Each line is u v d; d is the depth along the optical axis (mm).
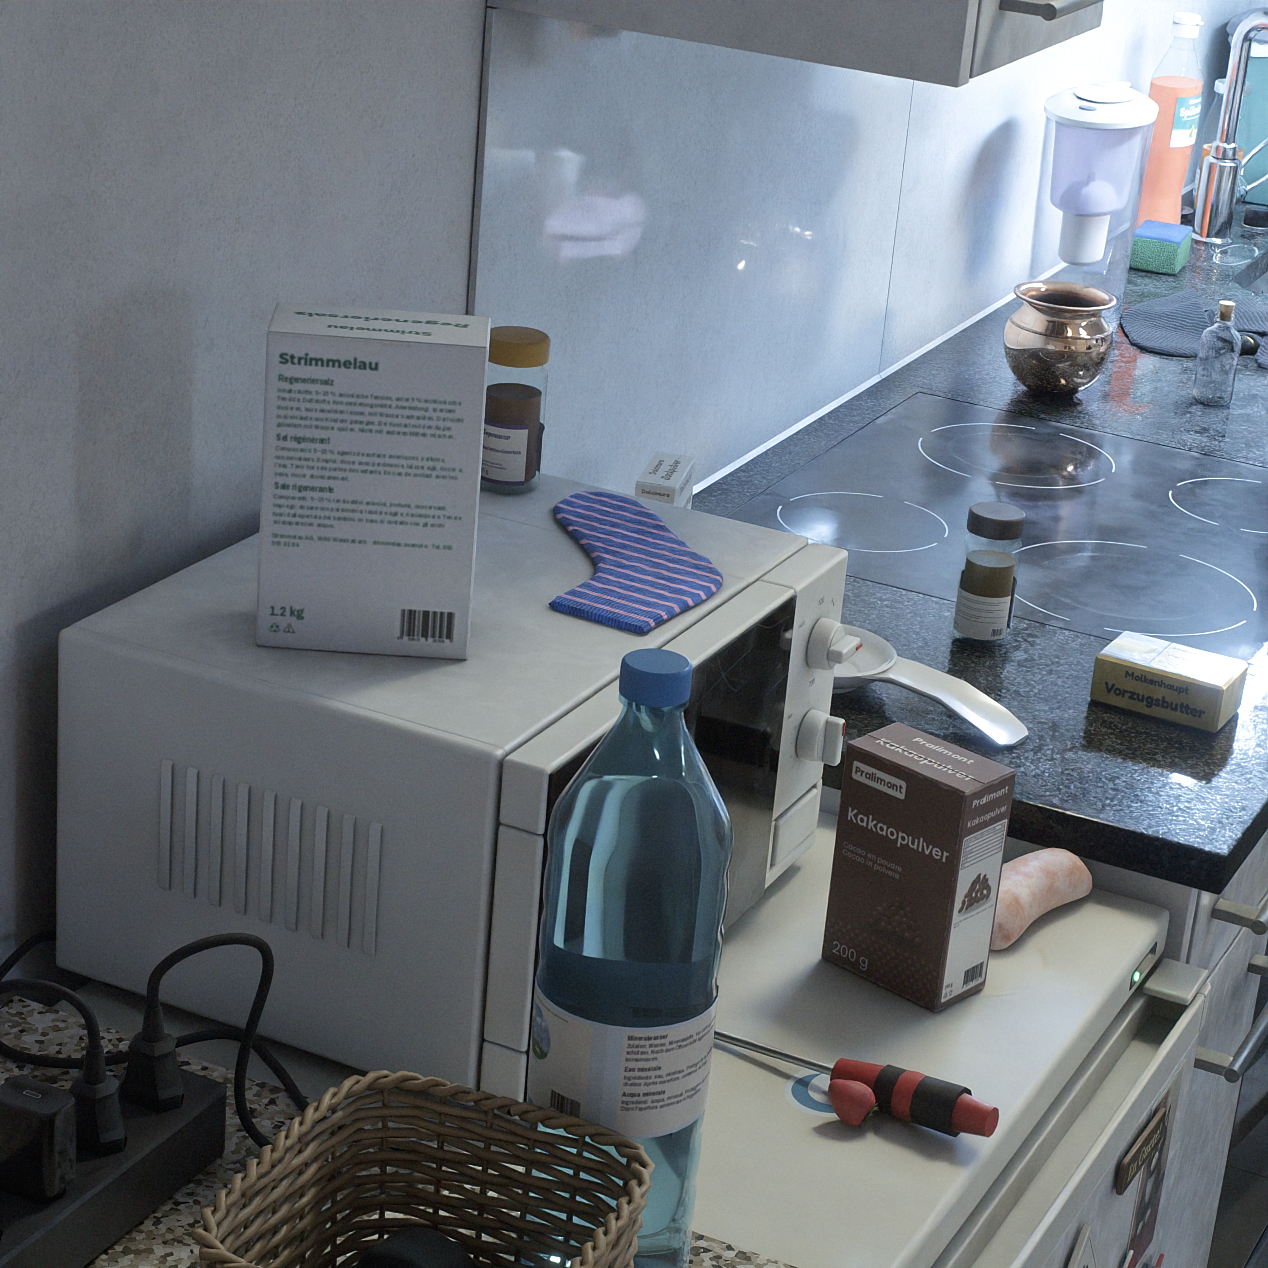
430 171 1972
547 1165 1383
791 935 1872
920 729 2071
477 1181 1400
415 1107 1400
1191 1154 2184
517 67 2034
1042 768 2026
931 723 2083
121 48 1621
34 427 1632
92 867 1689
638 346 2333
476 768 1546
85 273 1641
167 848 1656
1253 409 2879
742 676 1753
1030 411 2810
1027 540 2464
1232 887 2075
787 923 1887
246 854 1633
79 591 1711
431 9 1921
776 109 2474
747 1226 1558
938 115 2847
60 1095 1409
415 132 1941
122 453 1718
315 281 1870
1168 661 2129
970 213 3007
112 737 1652
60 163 1596
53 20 1560
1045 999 1821
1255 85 3670
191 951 1485
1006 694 2145
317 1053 1657
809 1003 1791
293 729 1593
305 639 1645
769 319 2573
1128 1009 1910
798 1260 1532
